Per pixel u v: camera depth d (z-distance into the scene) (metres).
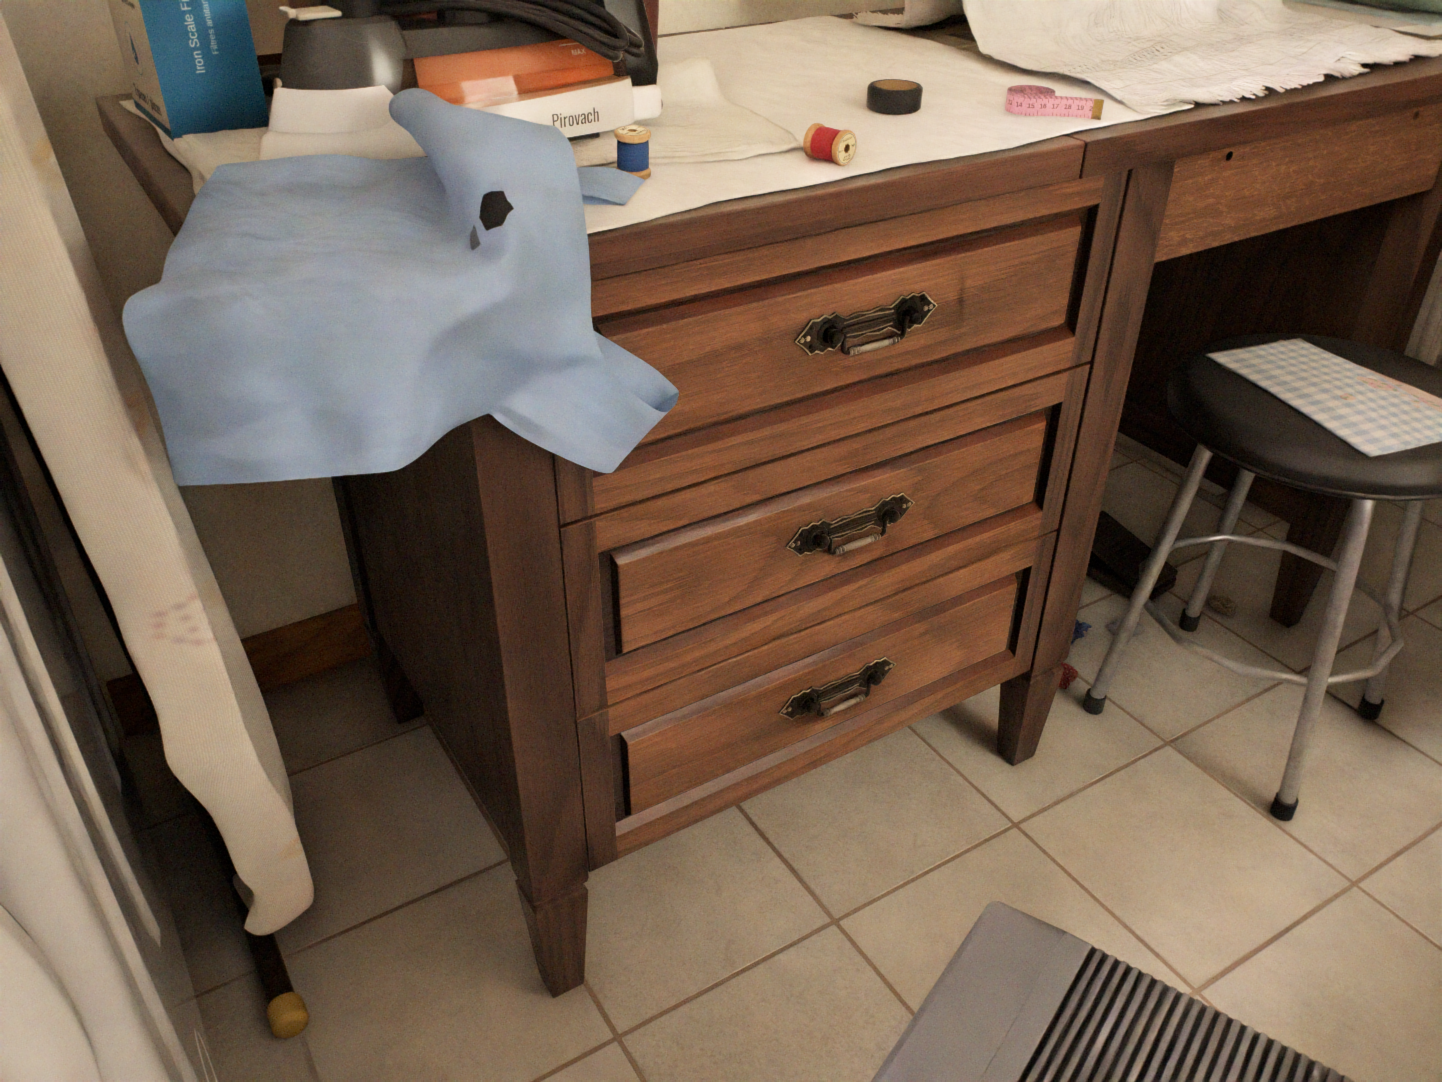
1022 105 0.961
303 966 1.156
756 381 0.879
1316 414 1.169
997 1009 0.570
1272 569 1.738
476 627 0.940
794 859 1.273
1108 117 0.965
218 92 0.885
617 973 1.152
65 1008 0.475
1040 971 0.587
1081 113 0.958
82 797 0.696
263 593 1.437
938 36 1.257
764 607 1.015
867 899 1.229
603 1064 1.071
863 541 1.015
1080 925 1.204
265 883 1.059
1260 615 1.644
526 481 0.808
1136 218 1.018
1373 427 1.147
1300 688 1.515
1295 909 1.222
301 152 0.803
